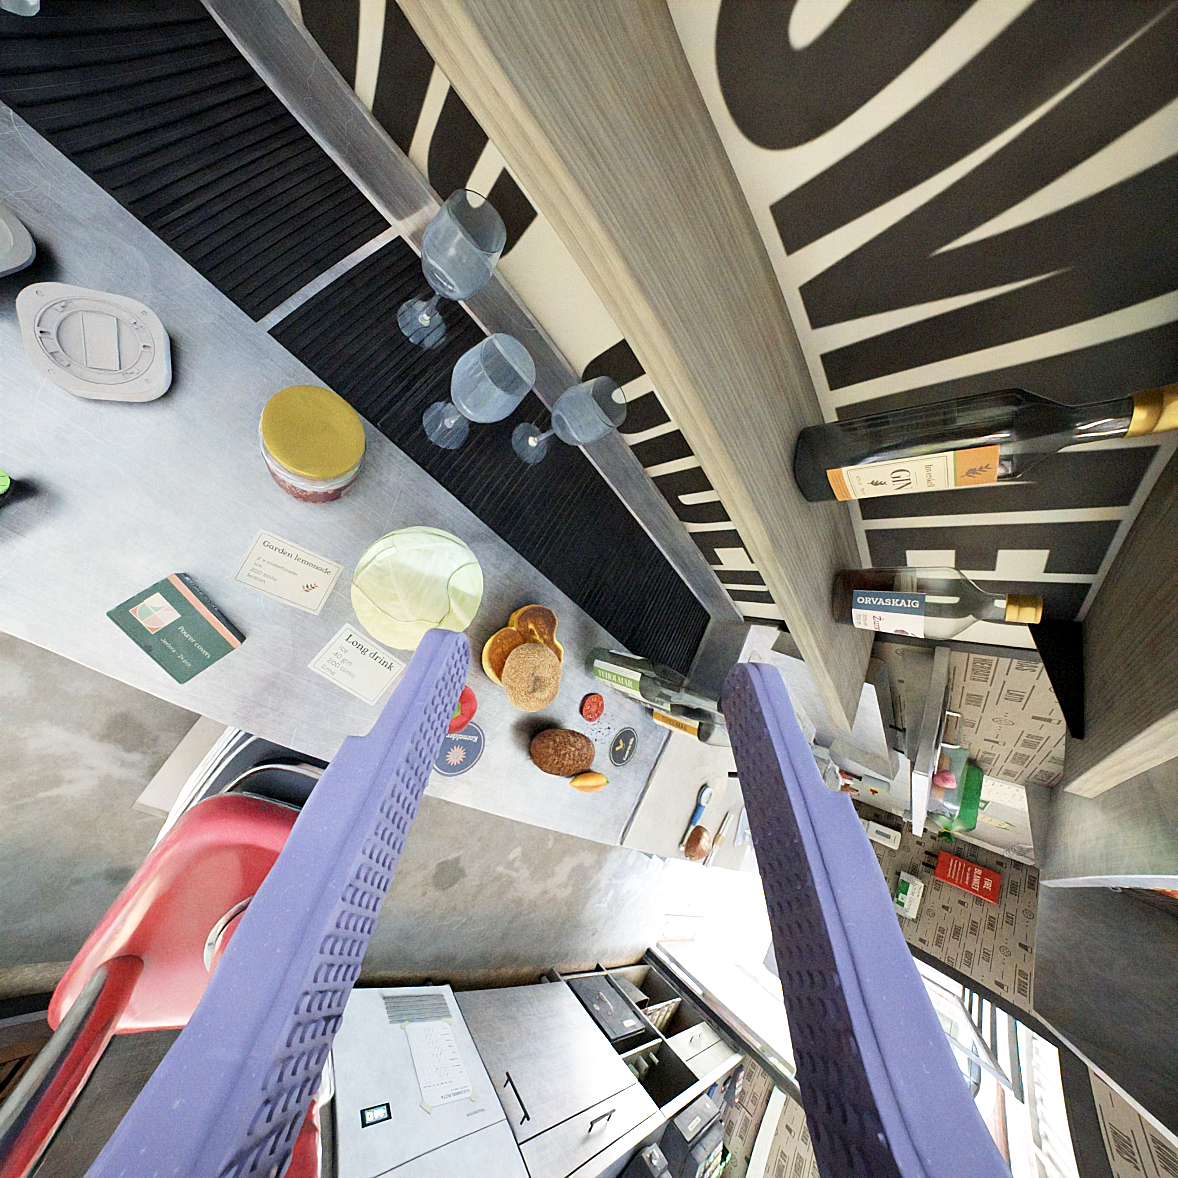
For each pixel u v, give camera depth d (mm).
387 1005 1210
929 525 459
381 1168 761
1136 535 300
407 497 498
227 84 322
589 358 522
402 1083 968
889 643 727
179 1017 392
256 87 334
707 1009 2129
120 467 314
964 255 238
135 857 878
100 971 341
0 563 266
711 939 3341
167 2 295
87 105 271
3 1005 731
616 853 2233
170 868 392
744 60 212
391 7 264
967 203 215
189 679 336
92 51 271
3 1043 684
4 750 720
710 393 255
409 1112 900
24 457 270
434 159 366
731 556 768
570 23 157
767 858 80
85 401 292
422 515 513
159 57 293
